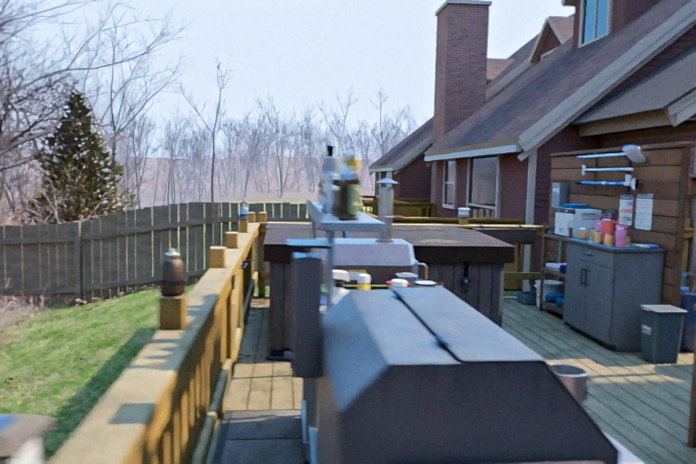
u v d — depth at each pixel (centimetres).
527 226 765.0
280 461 317.7
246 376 450.0
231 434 349.5
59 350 662.7
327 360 129.2
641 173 569.8
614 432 364.0
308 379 310.2
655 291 535.1
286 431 355.0
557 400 104.2
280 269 492.5
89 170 1967.2
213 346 327.8
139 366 180.1
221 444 337.5
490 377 102.6
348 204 184.5
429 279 505.8
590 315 567.5
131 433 133.9
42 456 394.7
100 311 885.3
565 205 658.2
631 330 536.4
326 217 200.1
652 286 534.4
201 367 277.9
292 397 409.5
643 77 1007.8
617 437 357.0
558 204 716.9
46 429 438.5
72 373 567.7
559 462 104.0
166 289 221.7
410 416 101.9
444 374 101.7
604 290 543.0
